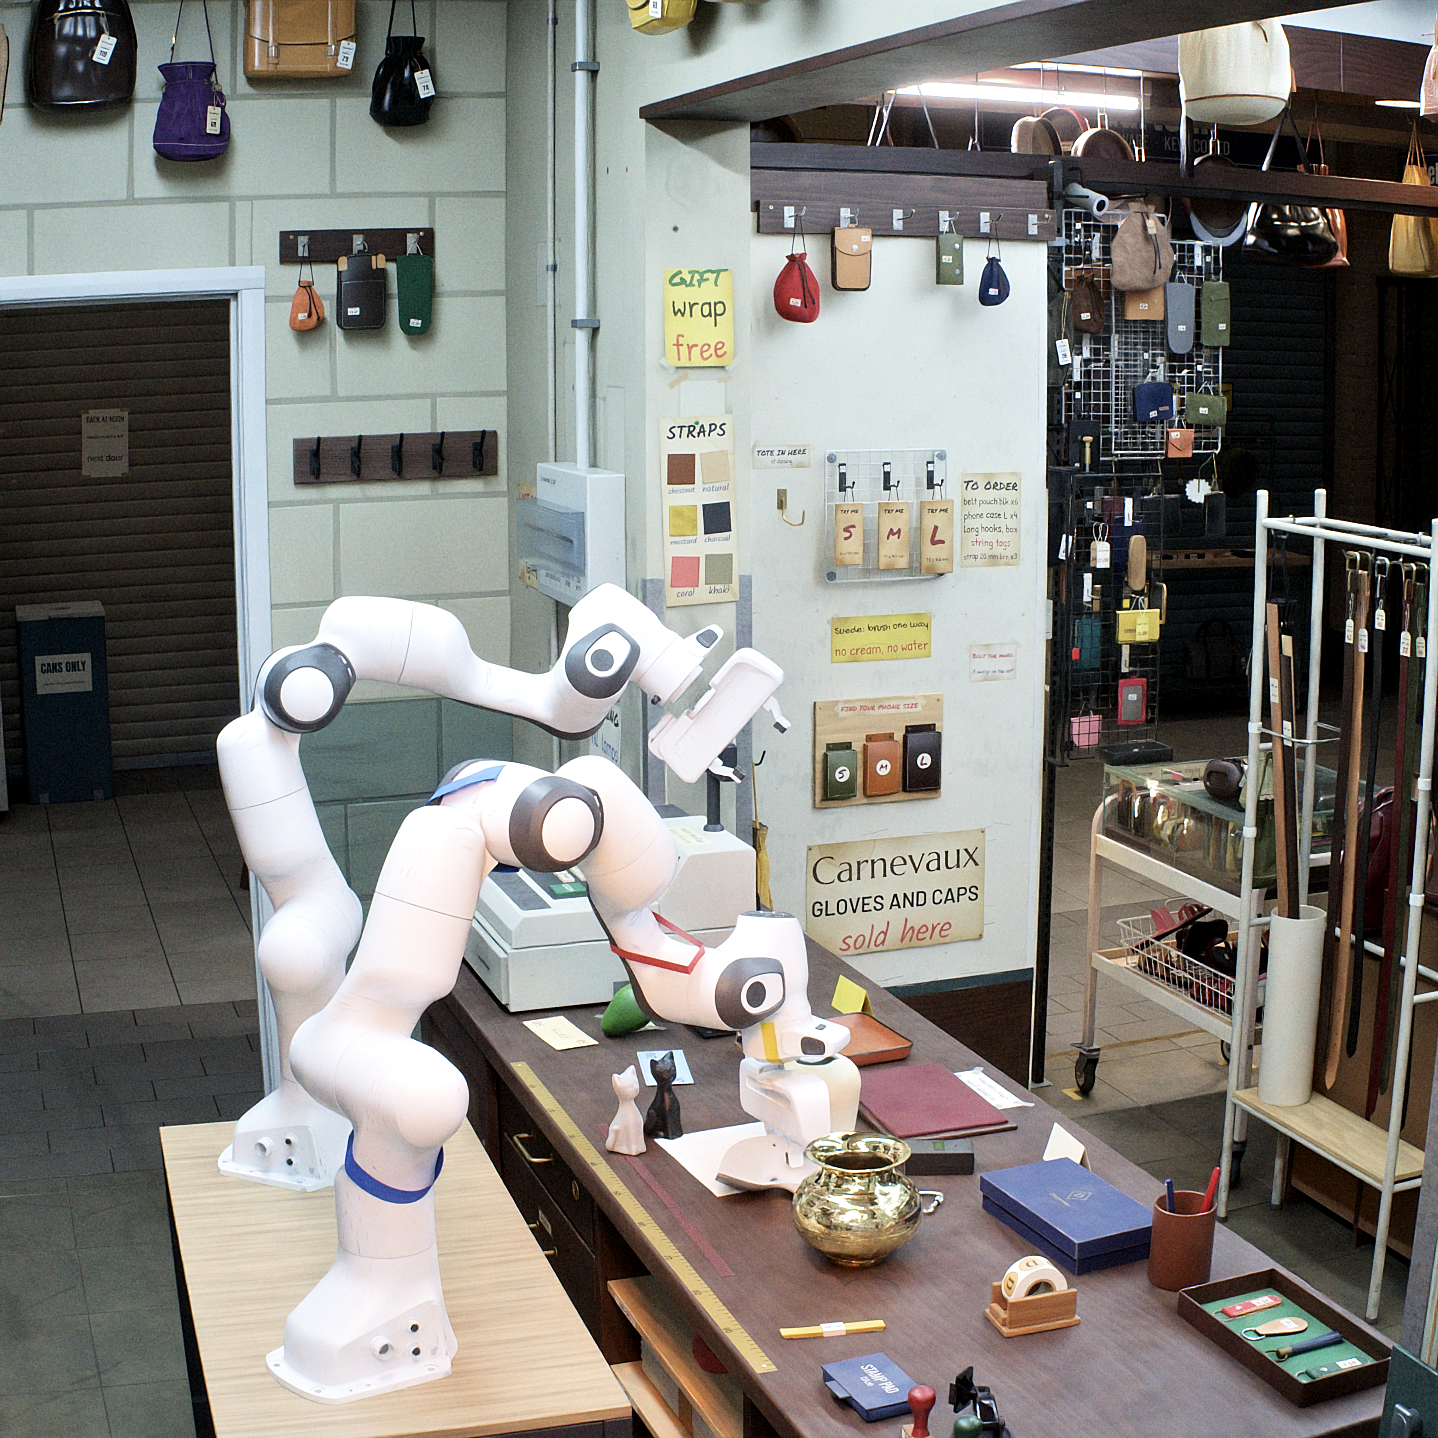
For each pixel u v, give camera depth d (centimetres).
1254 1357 206.0
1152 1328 217.8
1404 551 382.9
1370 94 486.8
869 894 474.6
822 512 455.2
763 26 311.7
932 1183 259.1
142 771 925.0
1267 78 266.0
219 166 437.9
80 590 907.2
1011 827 484.8
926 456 461.5
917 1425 193.2
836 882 471.2
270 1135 277.1
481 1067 319.7
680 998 253.8
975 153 507.1
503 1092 316.3
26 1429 359.0
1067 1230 233.6
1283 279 1093.5
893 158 499.9
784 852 465.9
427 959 220.8
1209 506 528.6
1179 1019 595.7
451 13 449.3
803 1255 238.8
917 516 463.2
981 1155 267.7
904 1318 222.4
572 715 285.5
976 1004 489.9
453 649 275.0
